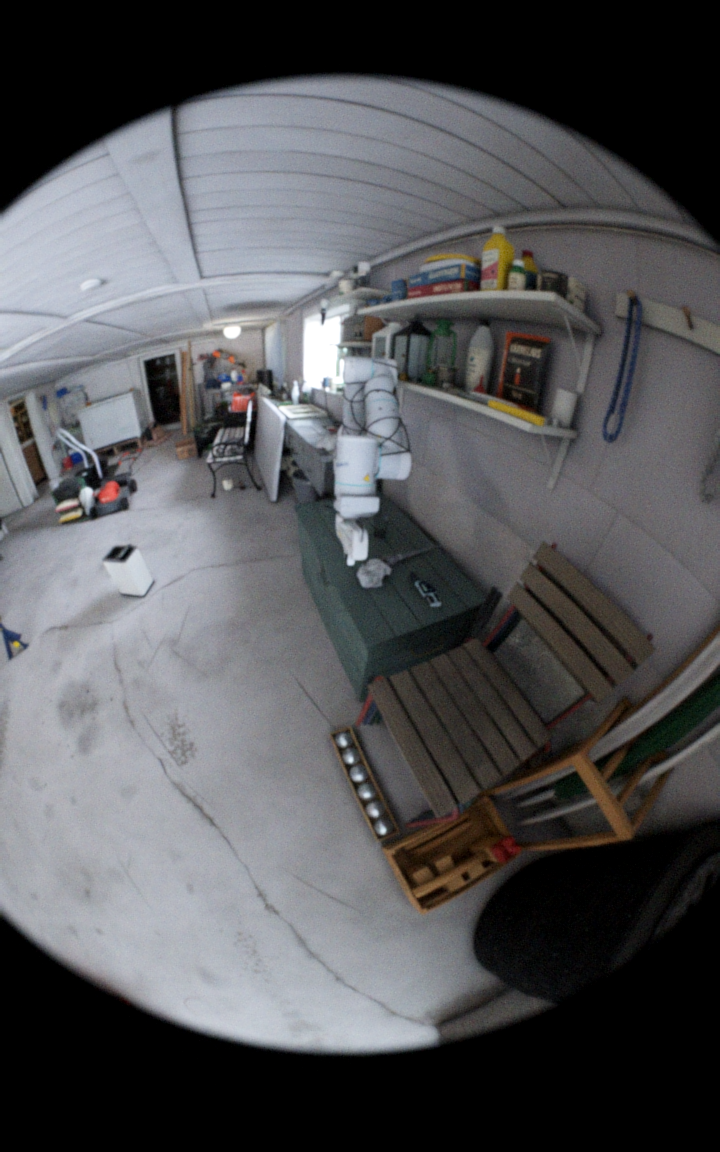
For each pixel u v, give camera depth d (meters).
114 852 0.543
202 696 1.216
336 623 1.244
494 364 0.768
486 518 1.043
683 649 0.381
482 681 0.754
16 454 2.442
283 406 2.553
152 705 1.137
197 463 3.499
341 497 0.673
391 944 0.409
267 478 2.763
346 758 0.987
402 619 0.953
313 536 1.299
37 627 1.345
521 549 0.911
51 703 0.987
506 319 0.628
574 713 0.743
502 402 0.633
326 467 1.580
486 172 0.180
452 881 0.547
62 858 0.386
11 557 1.919
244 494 2.763
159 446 4.318
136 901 0.393
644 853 0.196
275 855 0.713
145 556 1.996
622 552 0.552
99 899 0.313
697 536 0.335
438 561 1.190
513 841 0.562
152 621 1.531
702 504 0.308
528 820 0.707
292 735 1.117
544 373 0.615
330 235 0.733
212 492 2.810
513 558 0.955
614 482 0.532
